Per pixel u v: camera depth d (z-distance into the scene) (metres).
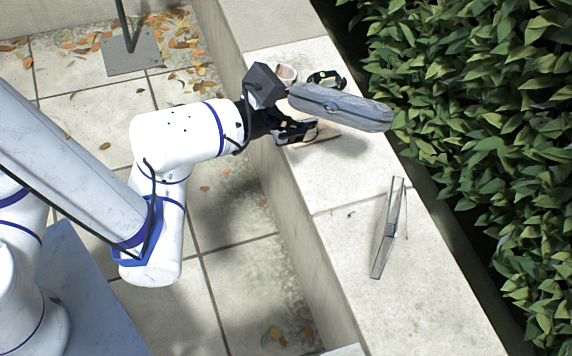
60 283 1.248
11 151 0.714
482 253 1.839
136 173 1.014
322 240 1.301
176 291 1.798
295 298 1.803
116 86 2.266
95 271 1.267
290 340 1.727
